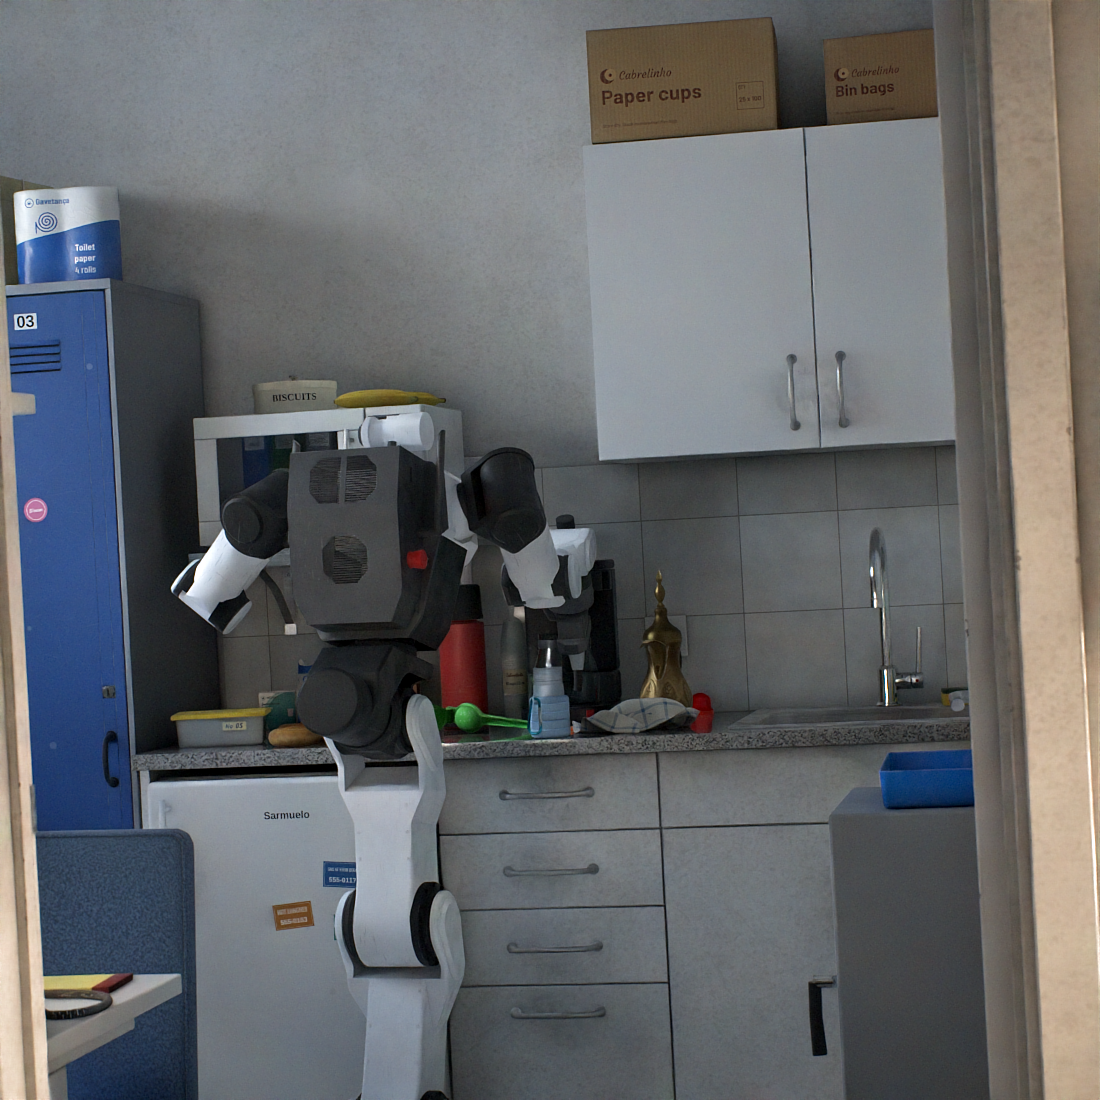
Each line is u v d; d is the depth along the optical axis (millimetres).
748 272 5324
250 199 5827
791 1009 5062
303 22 5799
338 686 4452
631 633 5677
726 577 5637
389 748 4585
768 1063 5072
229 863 5223
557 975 5145
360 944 4630
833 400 5296
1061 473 2534
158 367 5564
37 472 5348
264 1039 5215
